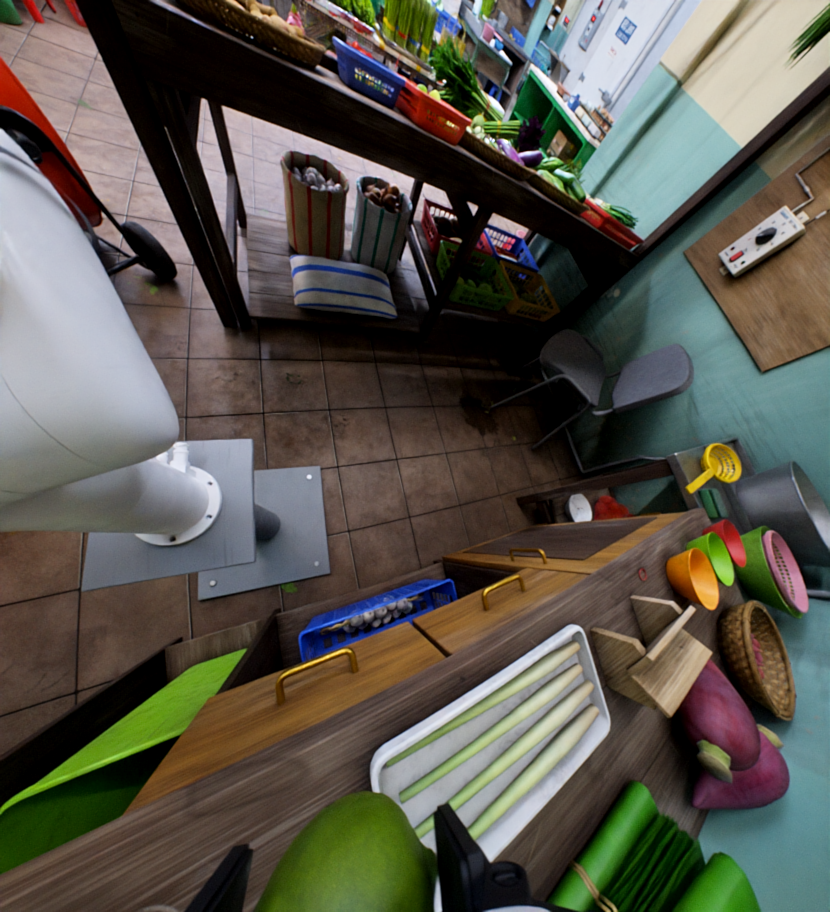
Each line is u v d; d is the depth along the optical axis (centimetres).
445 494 124.3
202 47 42.3
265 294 112.7
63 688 58.9
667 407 123.1
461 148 74.6
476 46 216.0
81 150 104.2
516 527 135.3
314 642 75.8
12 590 60.4
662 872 22.0
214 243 75.8
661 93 100.7
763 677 46.4
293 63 51.2
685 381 91.5
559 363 115.5
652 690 28.2
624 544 55.4
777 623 65.9
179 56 42.6
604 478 93.8
